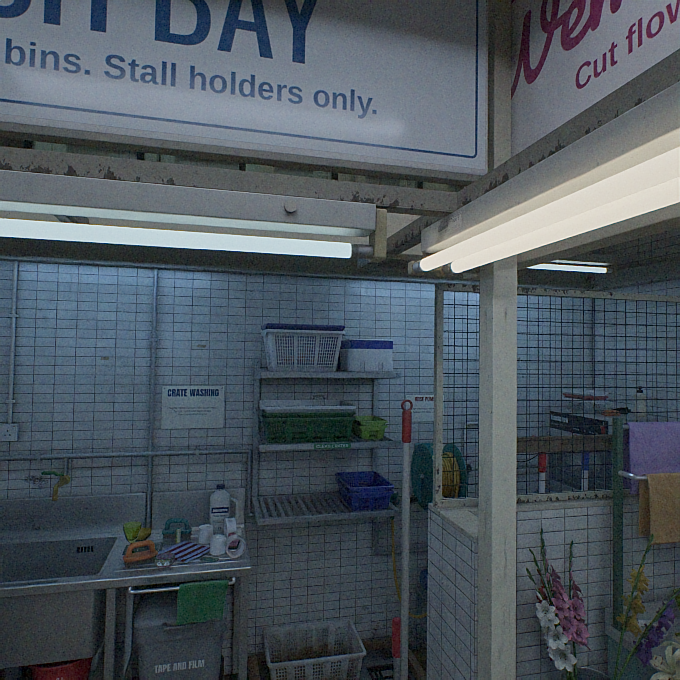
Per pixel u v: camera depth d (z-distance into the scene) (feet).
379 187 3.105
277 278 9.912
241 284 9.738
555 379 11.374
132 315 9.242
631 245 10.614
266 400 9.615
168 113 4.027
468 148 4.669
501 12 4.932
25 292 8.826
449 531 5.505
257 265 9.580
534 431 11.202
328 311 10.142
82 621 7.224
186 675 7.723
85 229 2.713
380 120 4.465
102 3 3.932
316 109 4.326
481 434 4.964
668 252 9.741
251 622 9.590
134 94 3.969
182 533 8.726
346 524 10.098
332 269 9.935
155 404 9.291
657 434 6.219
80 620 7.217
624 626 5.435
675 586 6.502
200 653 7.756
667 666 4.696
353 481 9.942
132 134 3.958
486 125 4.724
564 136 2.240
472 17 4.721
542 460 6.531
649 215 3.461
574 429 10.148
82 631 7.224
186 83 4.068
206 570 7.496
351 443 8.762
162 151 4.050
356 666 8.999
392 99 4.499
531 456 11.165
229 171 2.886
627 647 5.772
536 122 4.520
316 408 8.671
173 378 9.382
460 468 9.638
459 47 4.678
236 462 9.613
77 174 2.691
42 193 2.614
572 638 5.614
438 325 5.942
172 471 9.328
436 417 5.900
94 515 8.920
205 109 4.099
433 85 4.601
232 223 2.940
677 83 1.651
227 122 4.139
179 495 9.276
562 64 4.194
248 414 9.695
